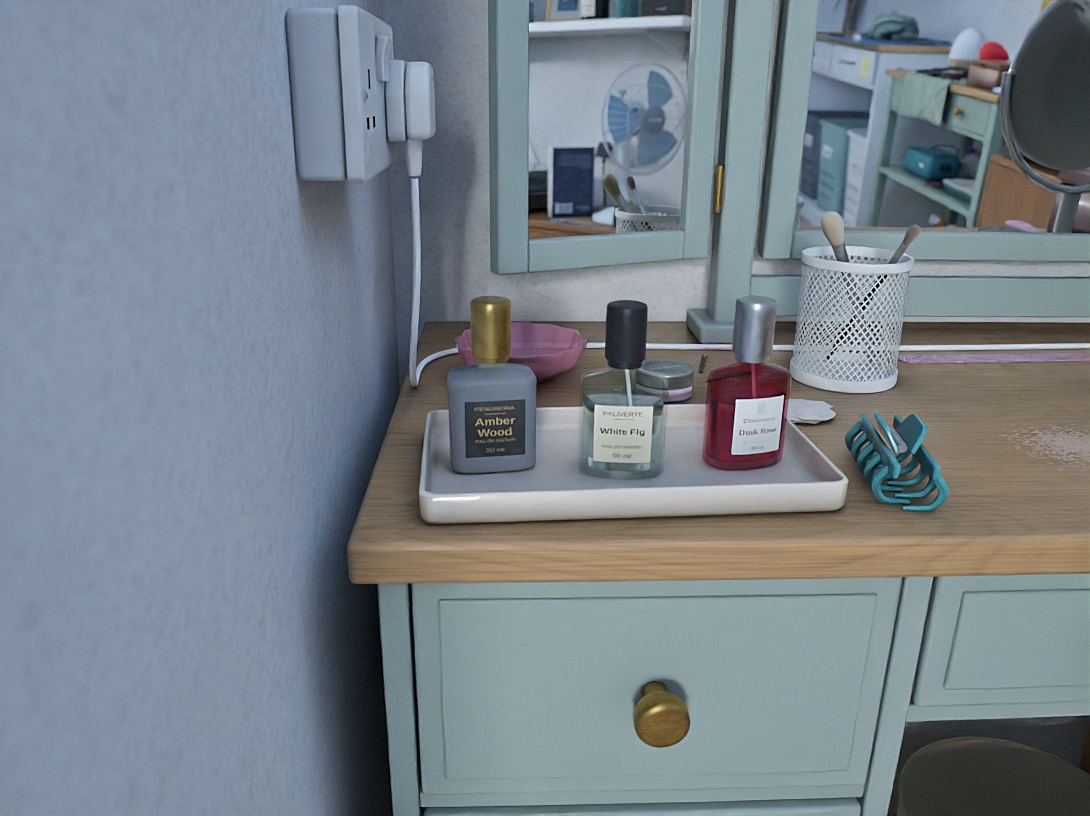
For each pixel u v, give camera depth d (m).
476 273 0.861
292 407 0.450
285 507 0.435
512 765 0.505
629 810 0.526
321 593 0.517
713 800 0.529
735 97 0.731
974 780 1.019
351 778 0.609
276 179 0.419
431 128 0.545
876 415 0.508
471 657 0.479
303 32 0.433
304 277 0.477
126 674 0.251
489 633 0.474
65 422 0.217
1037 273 0.878
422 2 0.777
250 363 0.376
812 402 0.625
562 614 0.471
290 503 0.445
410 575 0.448
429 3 0.778
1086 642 0.489
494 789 0.514
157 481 0.275
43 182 0.206
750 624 0.478
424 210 0.839
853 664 0.489
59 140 0.213
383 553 0.443
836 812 0.528
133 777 0.254
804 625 0.479
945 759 1.008
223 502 0.339
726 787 0.519
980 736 1.075
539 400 0.647
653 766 0.508
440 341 0.795
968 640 0.486
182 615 0.295
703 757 0.507
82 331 0.226
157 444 0.275
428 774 0.508
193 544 0.306
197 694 0.308
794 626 0.479
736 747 0.506
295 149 0.454
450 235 0.848
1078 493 0.502
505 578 0.450
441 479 0.505
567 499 0.460
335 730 0.555
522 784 0.513
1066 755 1.091
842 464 0.540
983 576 0.475
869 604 0.476
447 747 0.499
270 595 0.406
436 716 0.495
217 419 0.333
